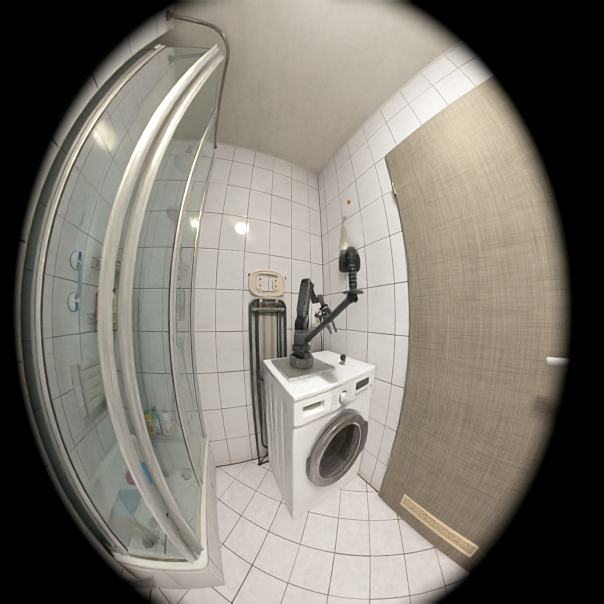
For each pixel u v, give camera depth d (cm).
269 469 90.5
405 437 52.8
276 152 106.5
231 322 96.5
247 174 100.4
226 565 21.4
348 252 48.4
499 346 18.9
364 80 39.2
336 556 28.8
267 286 109.1
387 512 44.1
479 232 24.5
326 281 129.1
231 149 92.3
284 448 63.1
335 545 34.8
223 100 52.9
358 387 70.1
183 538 21.8
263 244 107.8
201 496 40.3
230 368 95.1
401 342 65.7
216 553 23.1
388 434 65.1
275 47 26.3
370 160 73.8
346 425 62.5
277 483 76.1
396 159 54.3
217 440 86.6
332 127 79.6
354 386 68.6
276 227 112.9
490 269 22.3
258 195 105.4
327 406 59.9
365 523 42.6
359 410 73.1
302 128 83.2
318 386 59.9
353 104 57.7
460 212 30.5
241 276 100.1
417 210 50.3
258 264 106.0
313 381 65.1
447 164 29.5
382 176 68.2
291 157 112.7
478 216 23.4
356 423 66.3
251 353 96.8
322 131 84.4
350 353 101.5
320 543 37.1
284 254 116.0
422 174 42.9
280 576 21.0
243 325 100.4
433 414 41.7
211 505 44.5
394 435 61.4
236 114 66.0
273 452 81.8
